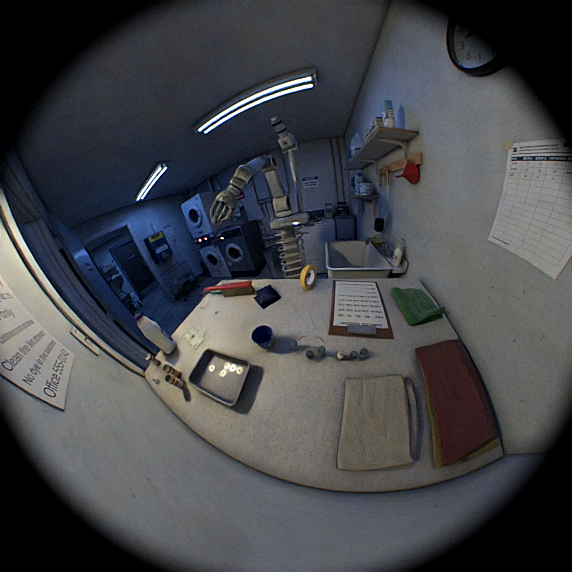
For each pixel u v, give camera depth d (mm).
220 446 162
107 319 534
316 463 126
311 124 1035
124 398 111
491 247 116
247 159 1899
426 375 184
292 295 609
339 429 180
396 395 184
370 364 289
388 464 77
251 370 346
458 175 156
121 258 2437
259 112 704
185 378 324
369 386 228
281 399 266
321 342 388
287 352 382
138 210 1499
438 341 251
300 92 478
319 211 2159
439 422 89
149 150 570
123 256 2500
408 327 335
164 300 2730
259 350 403
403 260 663
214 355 397
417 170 334
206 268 3532
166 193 1899
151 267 1965
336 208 2035
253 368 352
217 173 2183
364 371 279
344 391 253
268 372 336
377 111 378
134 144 378
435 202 314
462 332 219
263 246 2964
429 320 318
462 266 237
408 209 533
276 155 1814
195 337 478
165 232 2208
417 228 490
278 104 624
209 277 3227
